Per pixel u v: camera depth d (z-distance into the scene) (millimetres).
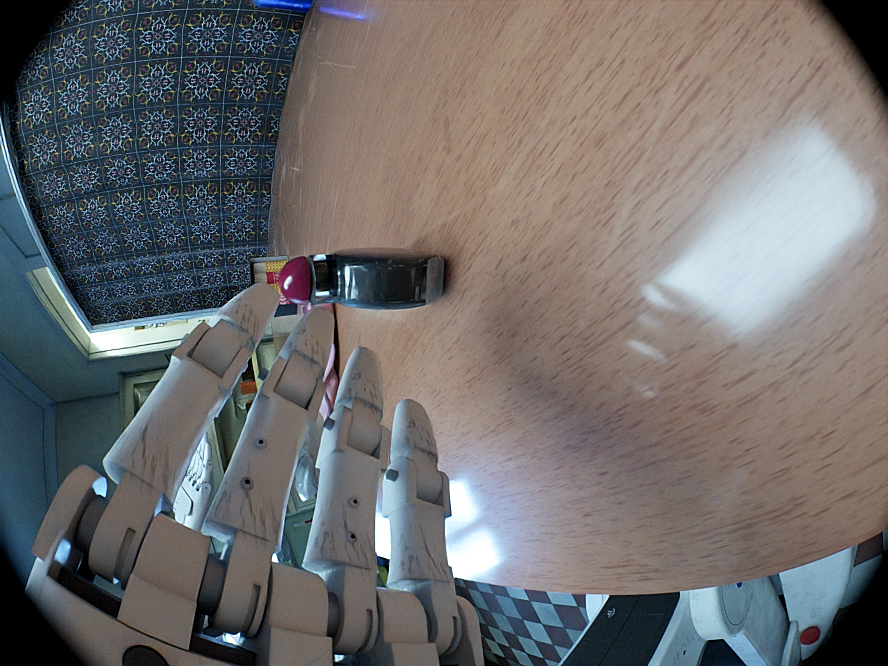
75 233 473
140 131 433
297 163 431
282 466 52
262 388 61
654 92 60
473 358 141
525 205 105
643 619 205
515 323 118
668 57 53
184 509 330
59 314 937
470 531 162
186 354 51
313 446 617
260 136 623
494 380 131
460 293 142
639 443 80
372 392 87
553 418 108
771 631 145
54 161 301
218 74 448
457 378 153
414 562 56
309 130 358
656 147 65
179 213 658
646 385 78
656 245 71
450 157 134
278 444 54
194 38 343
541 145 95
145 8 219
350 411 75
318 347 83
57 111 232
